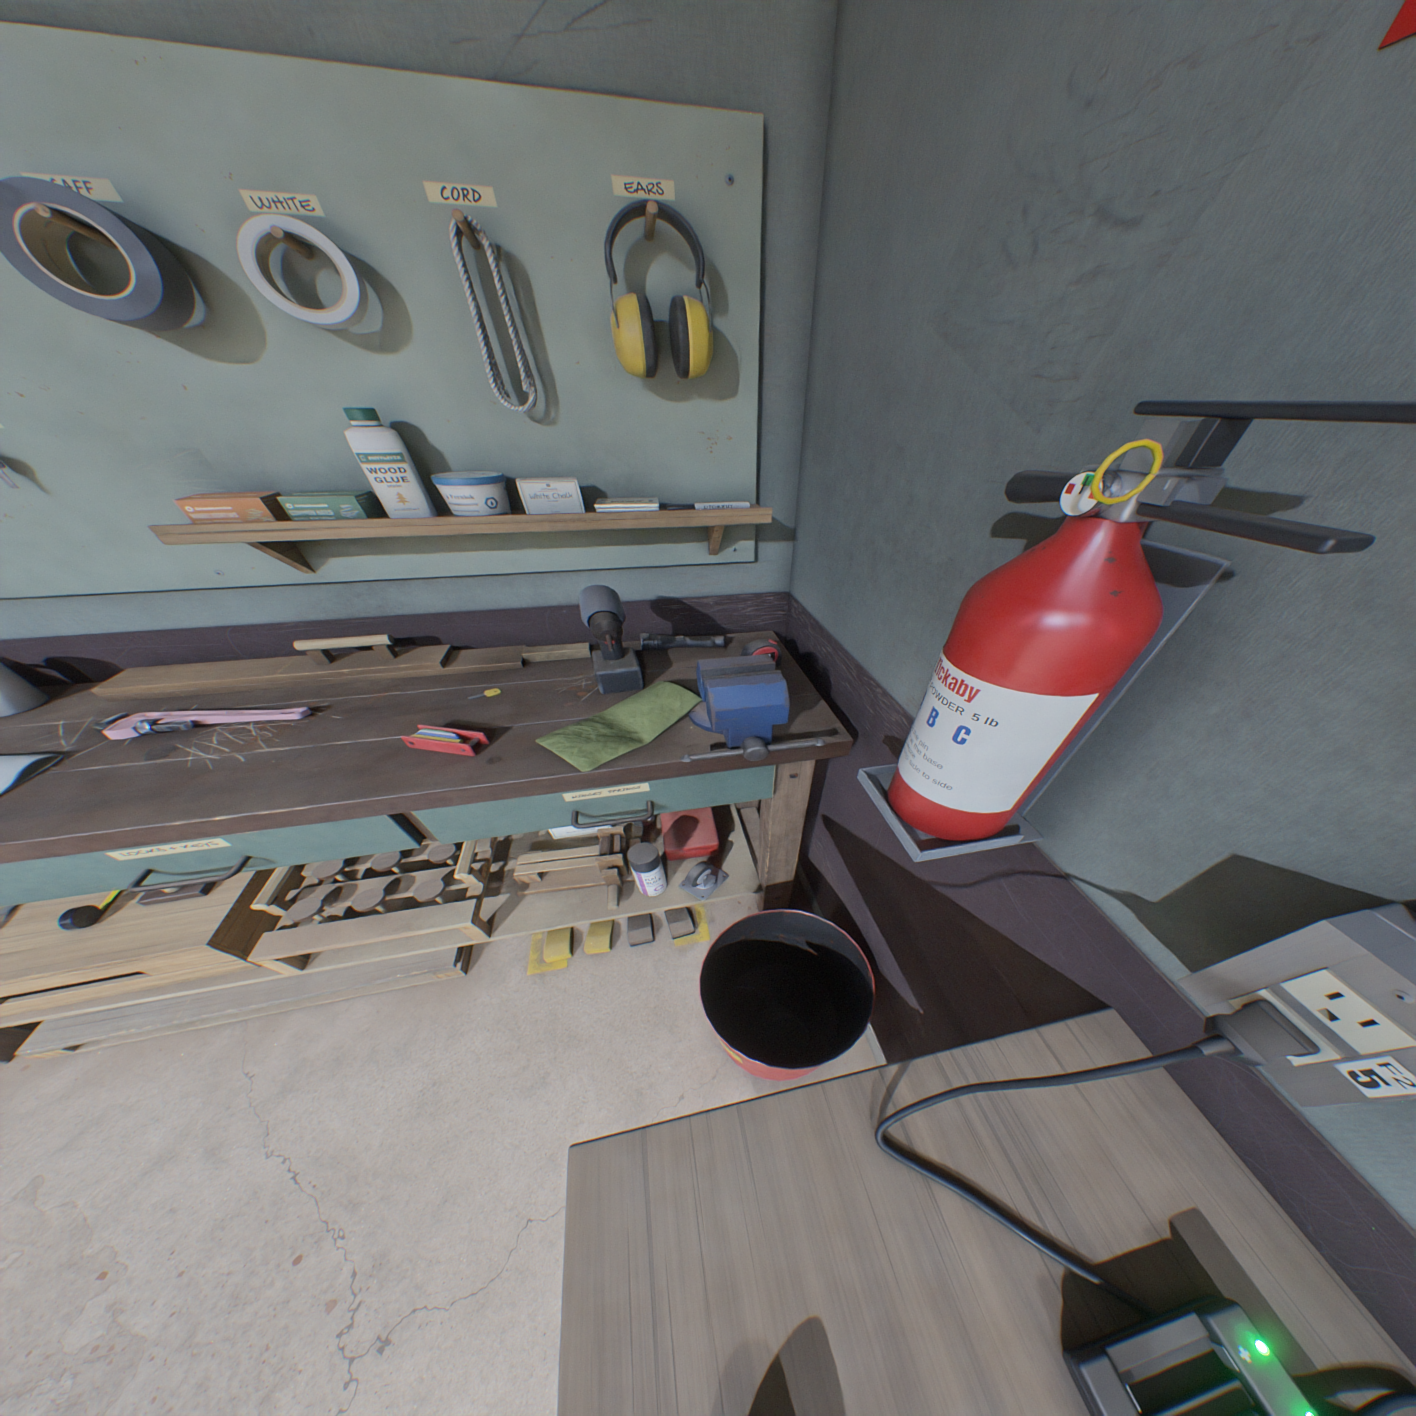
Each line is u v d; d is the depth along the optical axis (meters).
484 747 0.700
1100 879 0.385
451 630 0.935
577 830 1.281
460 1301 0.746
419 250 0.563
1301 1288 0.267
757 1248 0.278
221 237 0.527
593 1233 0.282
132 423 0.621
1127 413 0.301
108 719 0.713
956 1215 0.290
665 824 1.253
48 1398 0.670
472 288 0.573
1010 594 0.273
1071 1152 0.315
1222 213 0.240
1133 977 0.367
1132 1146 0.318
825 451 0.733
